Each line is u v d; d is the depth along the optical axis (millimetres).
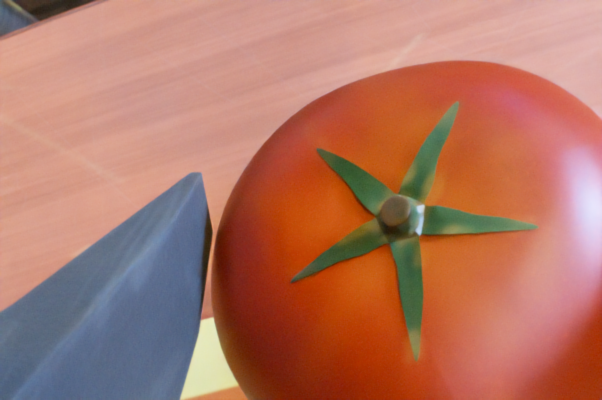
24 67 226
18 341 90
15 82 226
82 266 104
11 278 220
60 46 226
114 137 221
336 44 216
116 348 101
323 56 217
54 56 226
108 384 99
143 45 223
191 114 219
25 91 226
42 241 220
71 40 226
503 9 212
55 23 227
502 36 212
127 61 223
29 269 220
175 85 220
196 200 125
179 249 116
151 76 222
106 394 99
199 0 222
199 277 125
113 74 223
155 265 109
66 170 221
